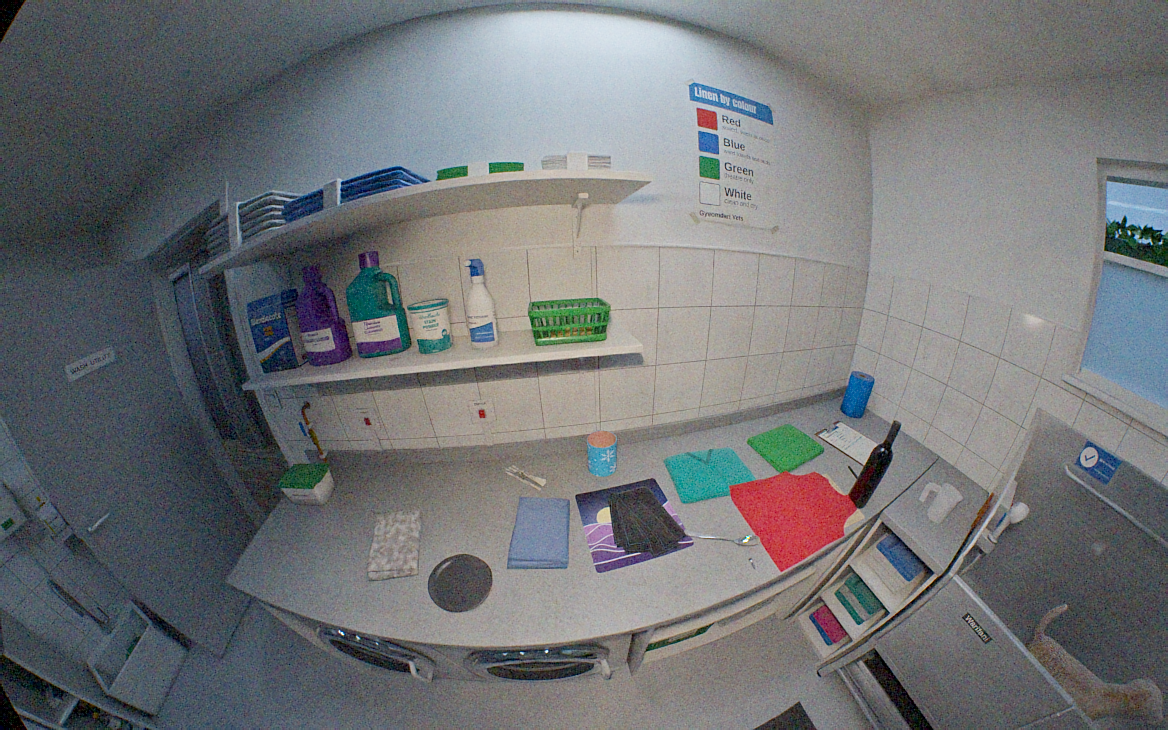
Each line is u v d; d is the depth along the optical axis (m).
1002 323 0.411
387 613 0.402
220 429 1.780
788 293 0.994
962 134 0.338
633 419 1.050
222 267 0.350
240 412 1.719
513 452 0.977
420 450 0.905
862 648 0.471
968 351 0.579
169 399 0.427
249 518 0.841
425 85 0.518
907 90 0.439
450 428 0.921
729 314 0.974
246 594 0.257
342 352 0.626
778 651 0.786
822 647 0.681
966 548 0.293
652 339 0.950
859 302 1.103
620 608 0.490
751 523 0.669
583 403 0.985
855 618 0.603
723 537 0.634
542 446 0.990
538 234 0.768
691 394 1.063
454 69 0.518
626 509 0.730
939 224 0.613
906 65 0.321
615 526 0.689
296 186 0.512
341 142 0.512
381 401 0.834
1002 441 0.401
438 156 0.621
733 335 1.008
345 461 0.855
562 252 0.796
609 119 0.674
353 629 0.333
